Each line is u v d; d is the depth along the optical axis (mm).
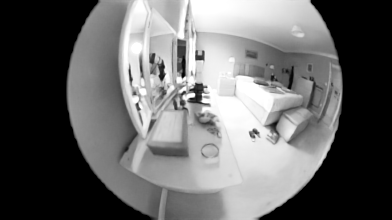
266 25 1350
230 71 2981
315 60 940
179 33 998
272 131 1097
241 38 2581
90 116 66
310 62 1240
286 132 829
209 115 496
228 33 2508
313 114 1093
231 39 2600
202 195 346
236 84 2724
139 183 145
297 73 2086
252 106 1725
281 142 825
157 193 209
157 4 314
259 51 2732
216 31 2475
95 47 67
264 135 1089
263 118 1292
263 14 963
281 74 3054
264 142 946
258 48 2692
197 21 1843
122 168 115
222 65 2905
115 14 83
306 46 1046
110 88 173
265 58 2821
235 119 1618
